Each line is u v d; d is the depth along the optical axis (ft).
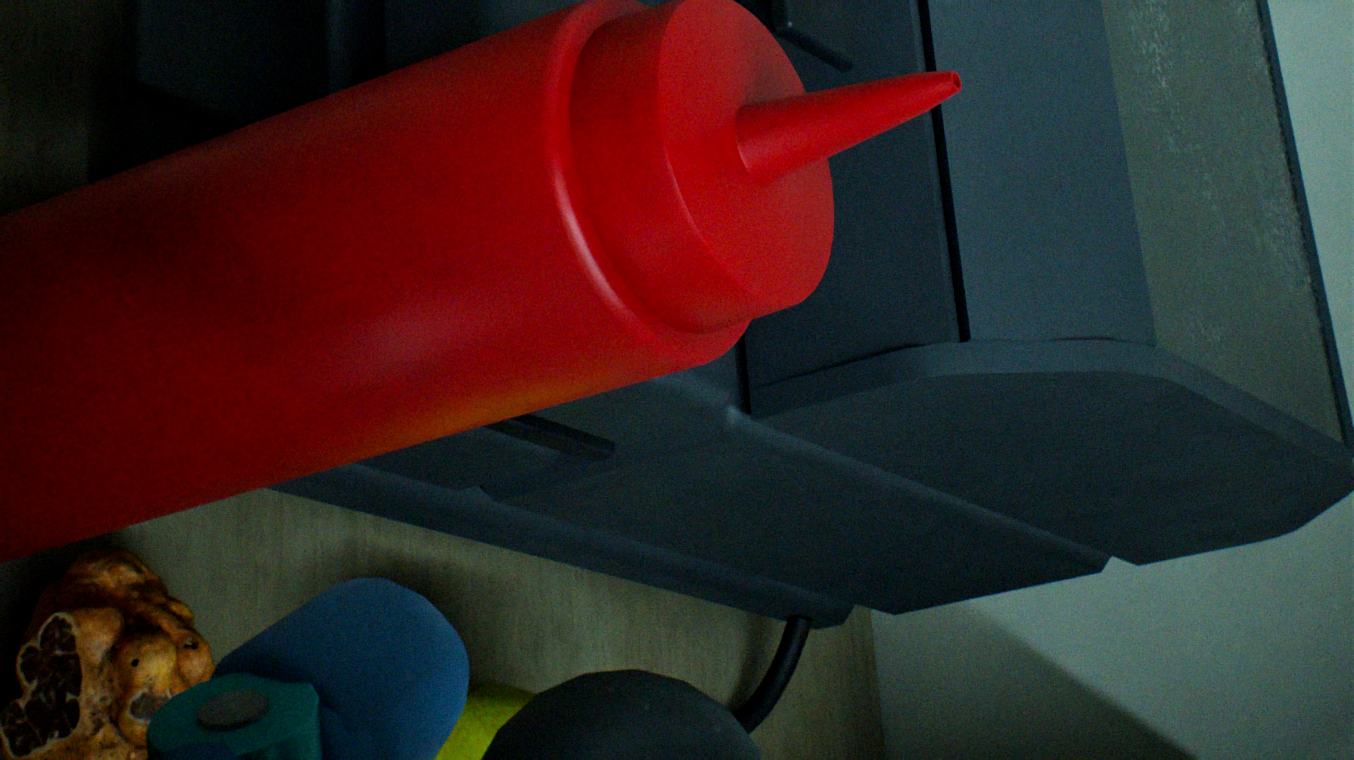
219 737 0.648
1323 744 2.039
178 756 0.638
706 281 1.091
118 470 1.240
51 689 1.378
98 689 1.376
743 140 1.119
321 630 0.687
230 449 1.214
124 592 1.429
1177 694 2.119
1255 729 2.073
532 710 0.414
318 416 1.183
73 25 1.629
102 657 1.386
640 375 1.142
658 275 1.093
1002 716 2.200
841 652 2.211
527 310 1.106
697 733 0.407
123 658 1.376
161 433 1.215
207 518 1.598
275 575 1.635
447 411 1.170
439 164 1.119
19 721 1.379
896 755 2.245
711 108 1.112
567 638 1.879
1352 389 2.119
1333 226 2.175
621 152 1.084
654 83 1.085
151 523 1.556
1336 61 2.225
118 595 1.430
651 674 0.419
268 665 0.676
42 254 1.253
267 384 1.177
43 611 1.424
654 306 1.108
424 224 1.118
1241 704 2.086
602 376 1.138
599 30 1.141
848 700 2.197
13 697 1.431
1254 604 2.106
